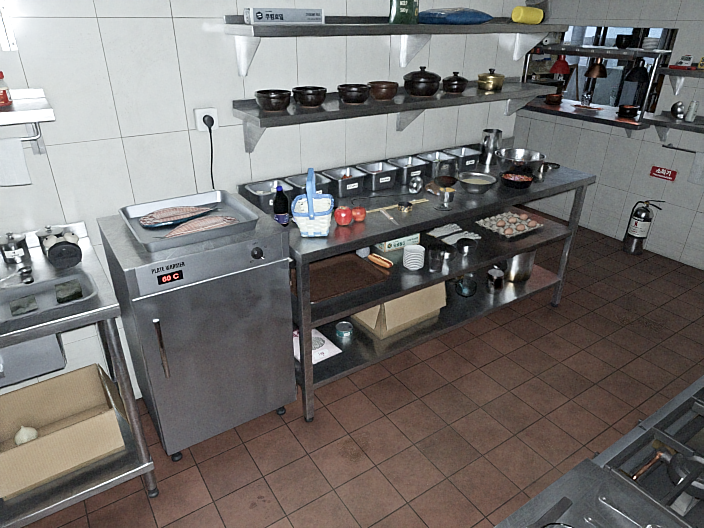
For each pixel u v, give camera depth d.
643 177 3.684
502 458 1.996
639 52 3.403
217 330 1.755
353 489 1.860
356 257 2.414
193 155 1.990
